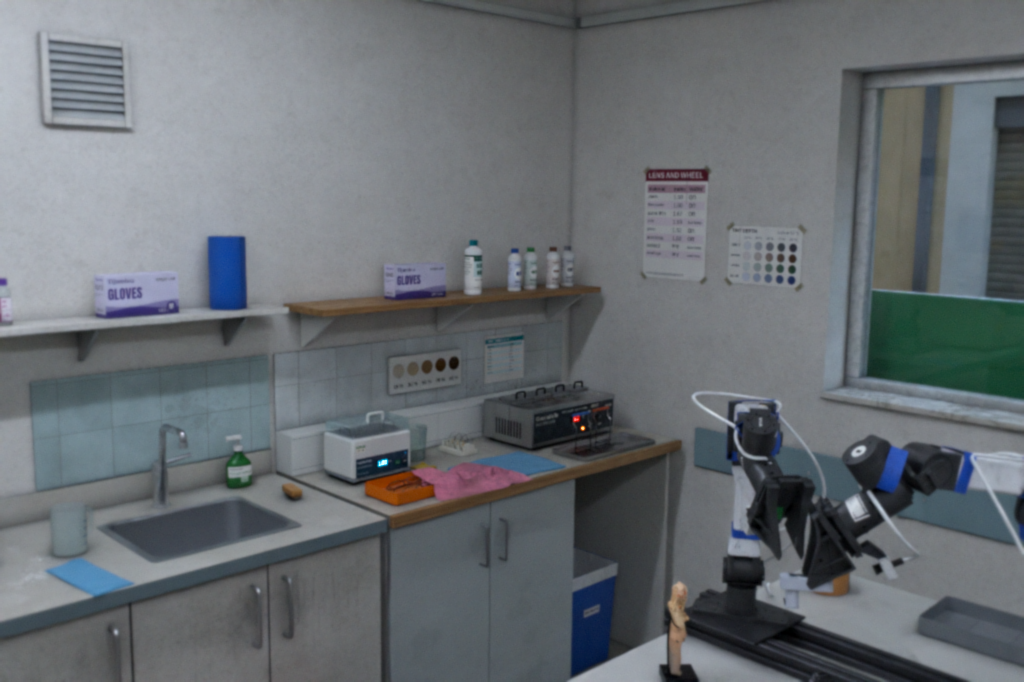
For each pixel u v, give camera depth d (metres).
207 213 3.072
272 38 3.158
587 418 3.813
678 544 3.955
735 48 3.567
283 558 2.637
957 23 3.008
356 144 3.422
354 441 3.155
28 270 2.728
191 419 3.103
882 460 1.502
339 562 2.803
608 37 3.980
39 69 2.691
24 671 2.232
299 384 3.361
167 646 2.467
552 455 3.581
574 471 3.414
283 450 3.296
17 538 2.662
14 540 2.647
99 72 2.778
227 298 3.006
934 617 2.216
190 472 3.109
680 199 3.797
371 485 3.051
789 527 1.677
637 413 4.047
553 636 3.480
